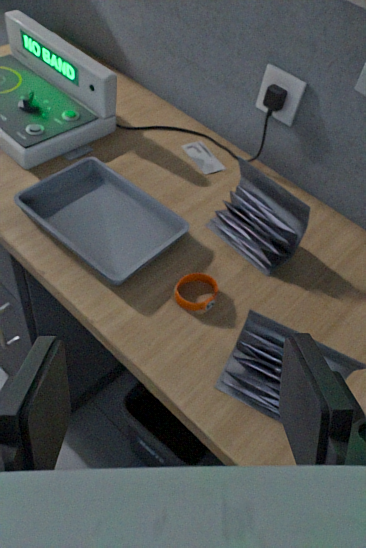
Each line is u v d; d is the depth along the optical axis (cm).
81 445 143.0
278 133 88.9
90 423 147.7
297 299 73.1
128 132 95.4
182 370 62.3
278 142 89.9
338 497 6.8
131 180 85.9
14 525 6.3
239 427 58.3
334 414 10.6
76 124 87.4
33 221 75.8
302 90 79.9
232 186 89.0
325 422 10.8
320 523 6.3
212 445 57.6
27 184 81.2
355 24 69.2
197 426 57.9
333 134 81.0
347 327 71.0
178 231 77.9
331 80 76.2
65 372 14.3
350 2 68.1
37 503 6.7
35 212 76.6
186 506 6.6
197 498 6.7
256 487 6.9
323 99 78.9
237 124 94.7
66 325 109.0
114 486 6.9
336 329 70.4
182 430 150.1
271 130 89.6
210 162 92.5
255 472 7.2
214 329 67.3
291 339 13.8
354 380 65.1
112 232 76.2
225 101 93.8
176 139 96.3
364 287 76.9
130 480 7.1
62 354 13.9
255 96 88.1
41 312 97.3
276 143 90.4
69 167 81.2
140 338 64.6
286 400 14.1
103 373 146.8
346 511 6.5
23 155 80.8
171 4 90.6
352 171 82.1
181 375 61.8
